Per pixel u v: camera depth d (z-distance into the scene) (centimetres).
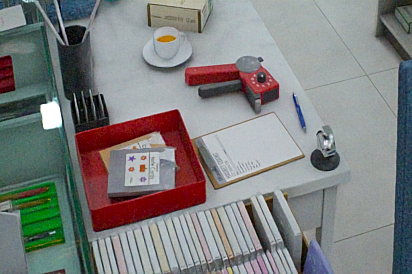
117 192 163.2
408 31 358.7
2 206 146.1
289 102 188.4
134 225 160.0
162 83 195.7
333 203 176.2
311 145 176.5
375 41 375.2
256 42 207.9
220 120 184.2
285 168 171.2
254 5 402.6
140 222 160.6
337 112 335.6
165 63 200.7
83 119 181.3
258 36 210.0
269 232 152.5
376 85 349.1
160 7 211.6
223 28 213.4
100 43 210.2
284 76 196.2
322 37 378.9
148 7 212.6
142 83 196.0
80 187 168.8
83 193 167.4
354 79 352.9
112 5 224.7
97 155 175.9
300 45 374.2
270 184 167.6
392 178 304.1
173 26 213.3
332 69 359.0
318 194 174.0
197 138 178.9
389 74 355.0
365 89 347.1
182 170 171.3
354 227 285.6
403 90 179.6
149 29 214.4
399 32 360.6
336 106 338.7
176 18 211.9
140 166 168.6
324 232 179.6
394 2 371.8
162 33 204.1
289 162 172.3
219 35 210.9
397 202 188.7
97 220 157.2
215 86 188.8
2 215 137.1
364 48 371.0
